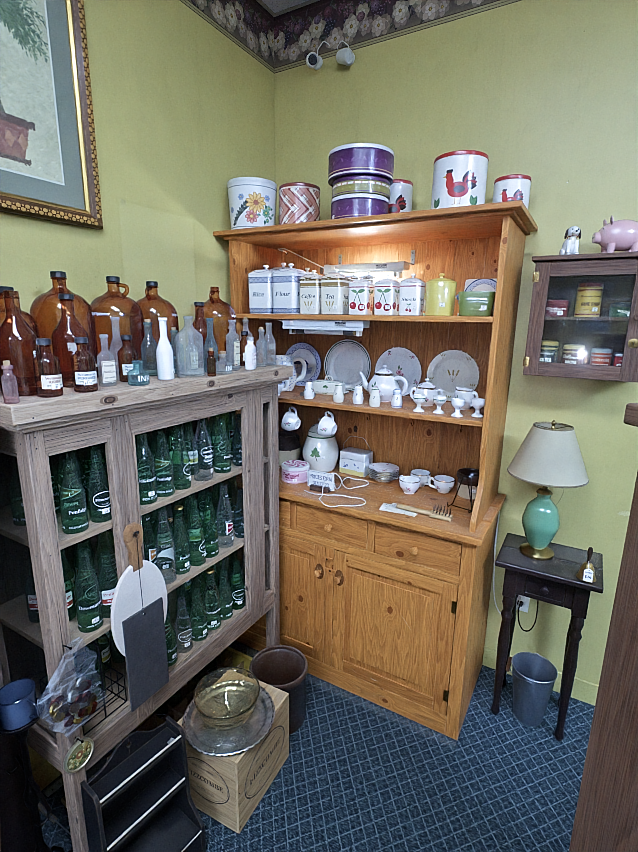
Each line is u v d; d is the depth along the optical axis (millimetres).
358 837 1483
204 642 1688
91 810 1193
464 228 1676
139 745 1340
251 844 1459
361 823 1524
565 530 1939
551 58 1658
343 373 2274
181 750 1386
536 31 1665
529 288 1833
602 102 1611
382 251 2074
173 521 1970
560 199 1726
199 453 1928
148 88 1635
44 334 1434
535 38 1670
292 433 2362
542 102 1696
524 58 1698
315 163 2180
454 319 1611
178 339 1899
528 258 1815
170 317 1849
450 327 1990
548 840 1483
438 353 2037
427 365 2071
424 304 1869
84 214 1465
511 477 2007
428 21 1830
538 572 1704
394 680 1933
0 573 1386
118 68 1530
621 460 1789
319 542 1983
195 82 1807
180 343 1911
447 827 1516
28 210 1313
